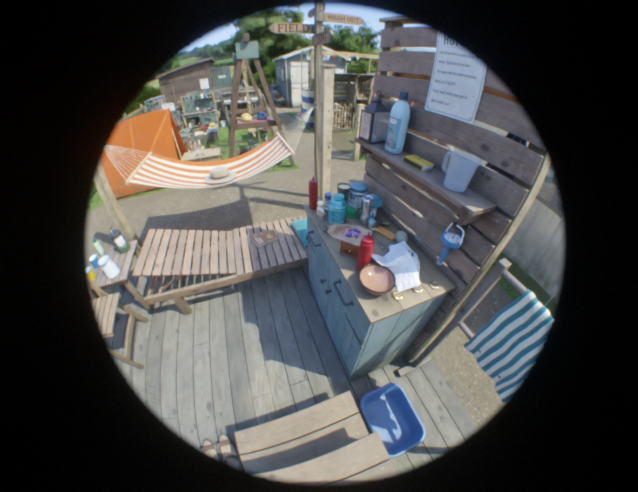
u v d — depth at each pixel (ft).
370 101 19.109
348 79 18.495
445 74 2.143
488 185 2.098
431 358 4.755
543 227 5.400
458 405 3.932
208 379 4.289
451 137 2.370
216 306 5.709
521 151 1.670
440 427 3.637
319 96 7.416
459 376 4.415
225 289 6.153
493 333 2.495
